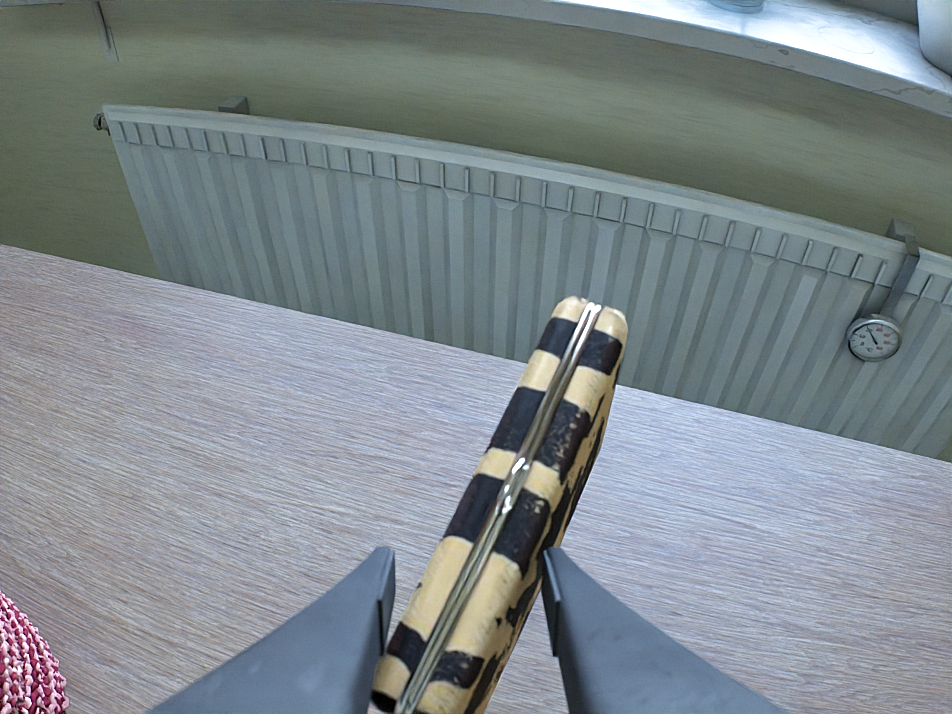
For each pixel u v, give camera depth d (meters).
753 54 0.514
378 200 0.745
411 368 0.462
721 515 0.393
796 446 0.423
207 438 0.424
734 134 0.653
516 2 0.544
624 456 0.419
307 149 0.714
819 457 0.417
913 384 0.691
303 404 0.442
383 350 0.472
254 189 0.781
